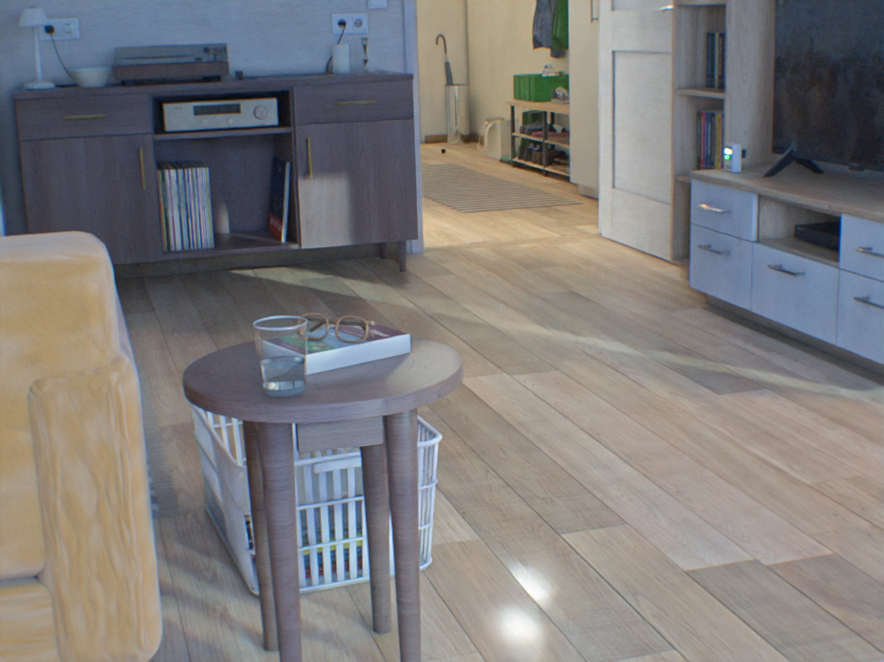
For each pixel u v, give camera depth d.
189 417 3.353
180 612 2.231
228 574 2.382
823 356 3.753
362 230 5.044
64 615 1.660
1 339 1.565
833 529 2.501
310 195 4.951
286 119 4.980
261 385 1.814
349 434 1.842
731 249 4.161
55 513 1.625
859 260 3.483
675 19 4.676
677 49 4.705
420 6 10.312
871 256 3.428
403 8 5.351
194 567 2.417
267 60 5.243
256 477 2.002
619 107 5.575
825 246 3.836
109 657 1.690
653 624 2.135
